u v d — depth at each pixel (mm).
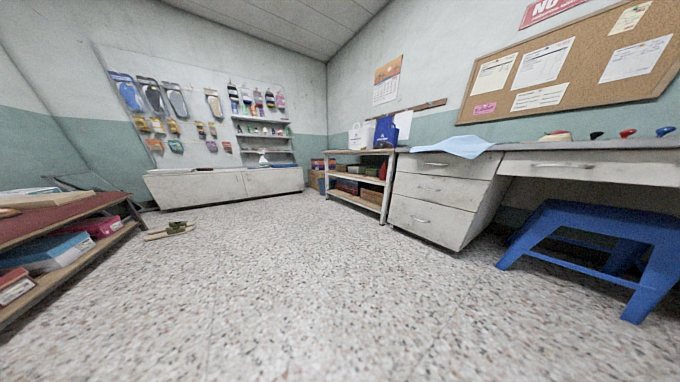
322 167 2287
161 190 1366
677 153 337
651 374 382
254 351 433
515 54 803
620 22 588
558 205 632
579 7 650
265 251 882
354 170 1491
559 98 729
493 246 912
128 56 1241
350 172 1553
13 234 494
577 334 467
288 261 798
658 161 354
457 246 756
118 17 1170
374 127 1629
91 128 1277
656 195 601
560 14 687
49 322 514
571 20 671
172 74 1395
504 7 805
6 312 461
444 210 766
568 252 824
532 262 776
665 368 393
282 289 632
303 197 1988
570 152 443
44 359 420
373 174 1342
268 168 1859
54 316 533
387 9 1283
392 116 1469
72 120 1217
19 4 975
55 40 1074
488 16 856
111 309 555
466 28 936
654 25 546
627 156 381
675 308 543
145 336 471
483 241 964
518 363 404
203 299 591
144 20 1234
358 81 1717
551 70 730
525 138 851
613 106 642
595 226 519
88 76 1188
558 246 847
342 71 1884
